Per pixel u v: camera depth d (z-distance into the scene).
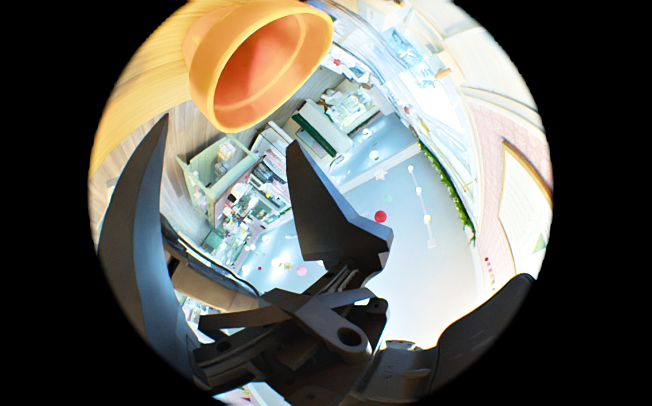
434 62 0.197
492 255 0.310
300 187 0.079
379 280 1.350
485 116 0.169
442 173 1.158
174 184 1.131
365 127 7.005
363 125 6.630
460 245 0.840
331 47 0.280
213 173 1.818
